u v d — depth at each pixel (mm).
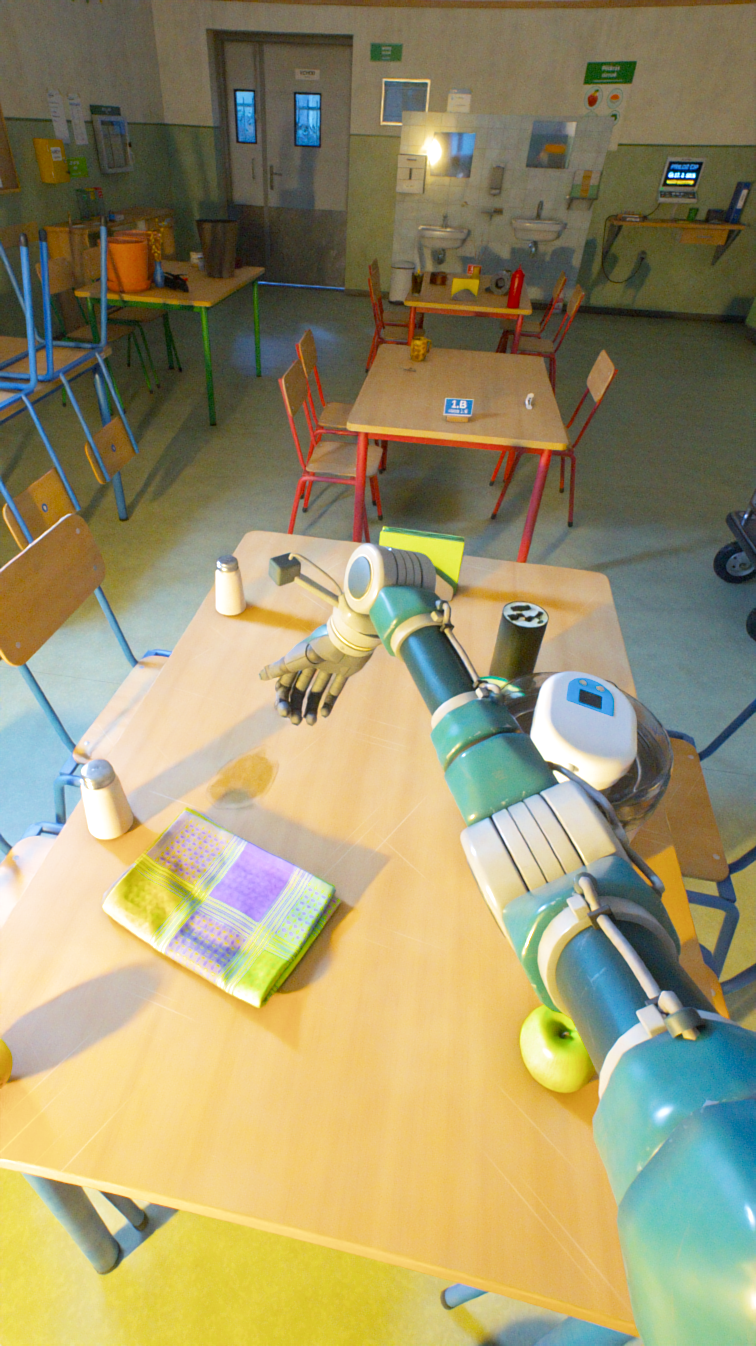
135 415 4285
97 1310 1089
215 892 807
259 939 764
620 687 1150
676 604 2761
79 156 5501
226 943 756
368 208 7004
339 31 6239
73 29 5265
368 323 6508
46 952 754
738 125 6171
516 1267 562
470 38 6117
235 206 7507
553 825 428
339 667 780
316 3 6149
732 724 1383
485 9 5997
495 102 6338
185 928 769
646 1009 268
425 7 6053
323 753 1007
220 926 772
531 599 1357
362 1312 1093
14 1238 1151
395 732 1047
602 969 313
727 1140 196
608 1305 549
